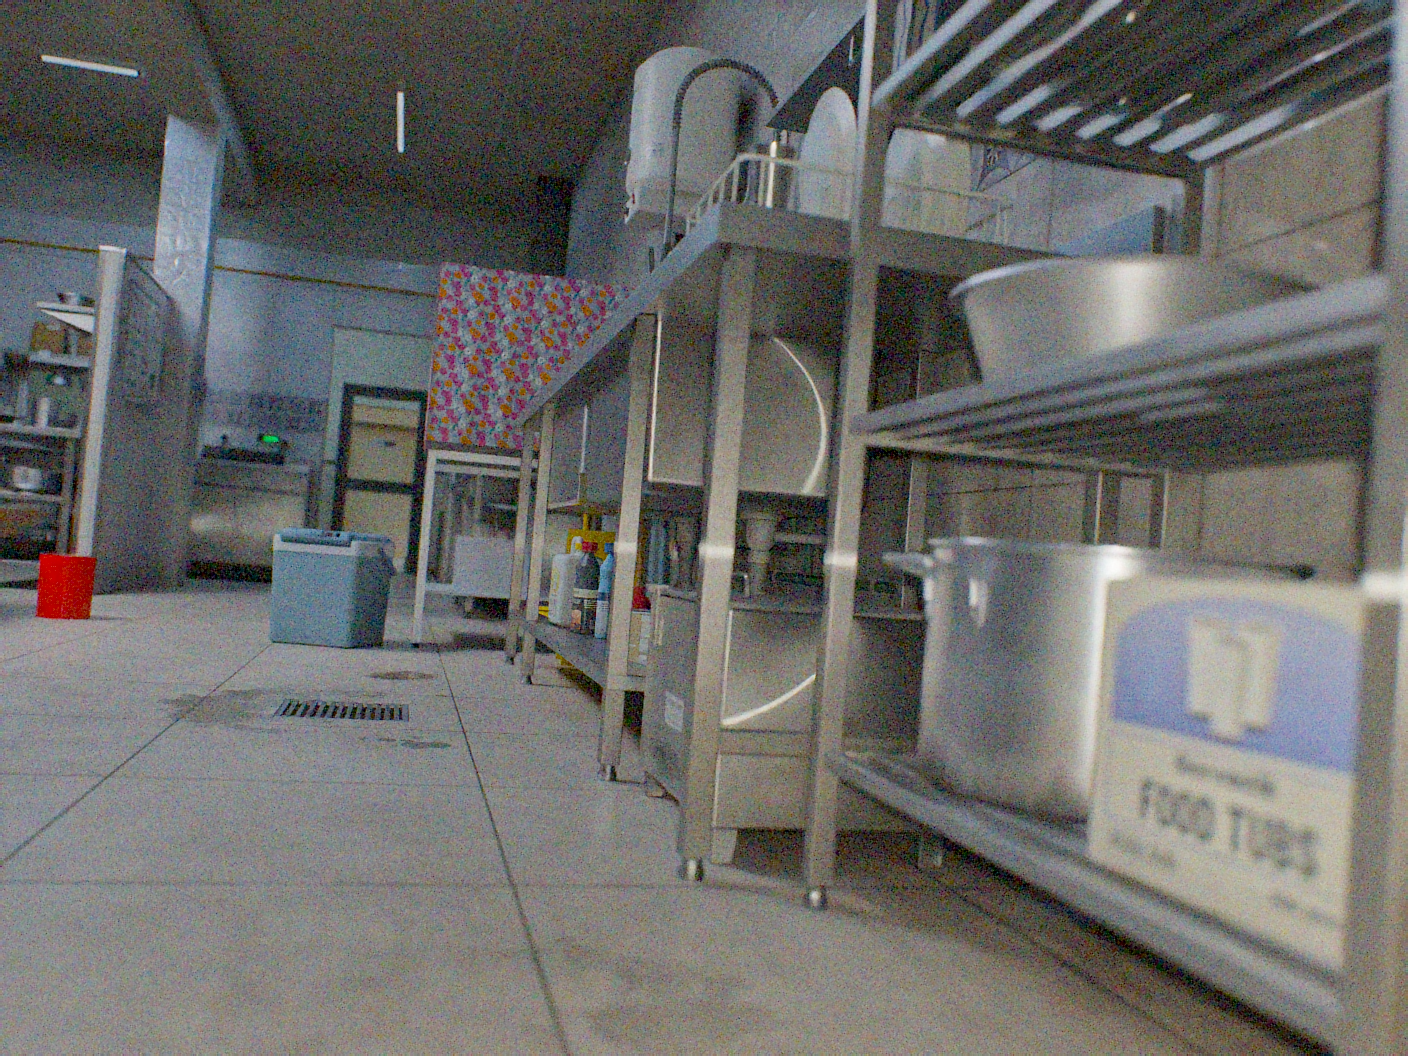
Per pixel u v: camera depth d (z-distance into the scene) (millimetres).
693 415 2293
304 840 1596
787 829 1661
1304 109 1399
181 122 7357
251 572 9323
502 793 2001
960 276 1629
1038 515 2001
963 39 1278
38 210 8968
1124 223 1776
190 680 3113
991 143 1551
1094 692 1129
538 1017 1056
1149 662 928
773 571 3227
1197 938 776
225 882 1381
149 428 7032
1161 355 864
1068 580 1147
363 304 9566
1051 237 2037
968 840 1084
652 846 1716
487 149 8493
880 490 2676
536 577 3635
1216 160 1570
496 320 4623
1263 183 1529
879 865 1709
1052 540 1951
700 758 1547
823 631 1480
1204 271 1147
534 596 3633
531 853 1622
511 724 2786
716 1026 1068
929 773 1271
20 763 1937
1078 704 1134
